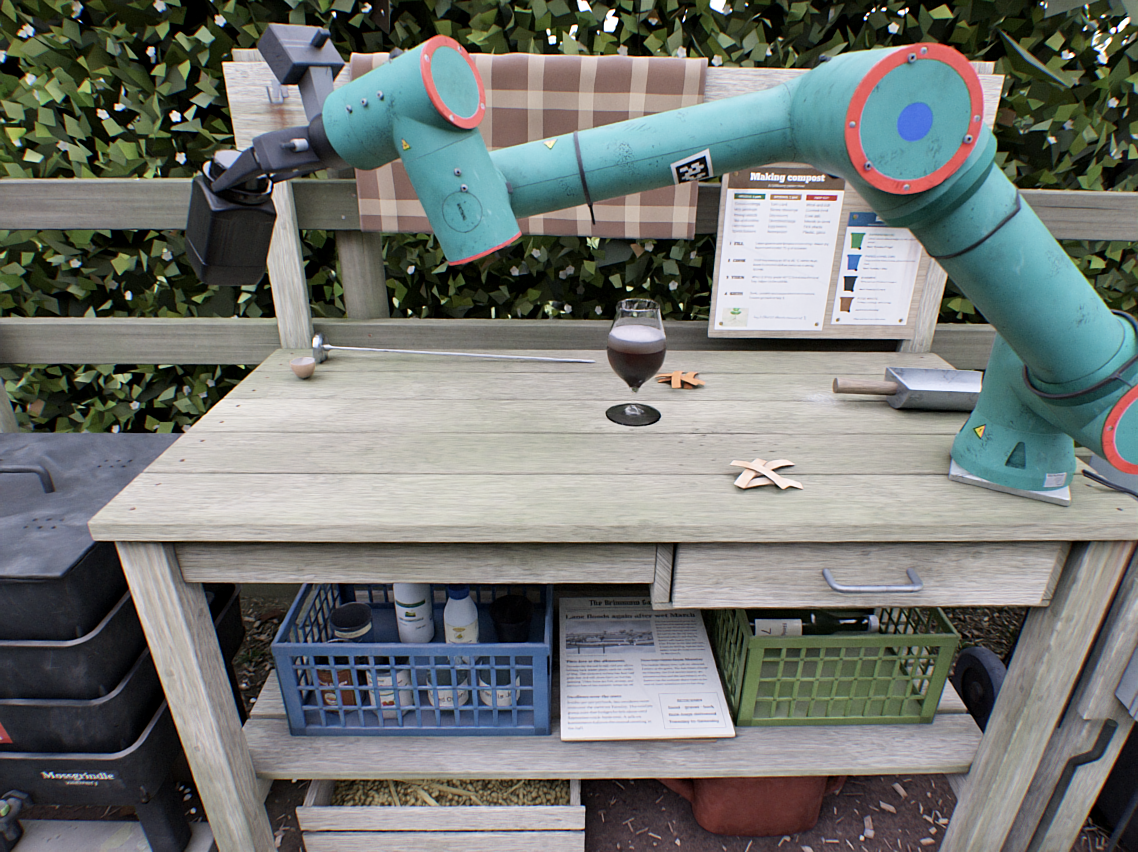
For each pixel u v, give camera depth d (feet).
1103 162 5.129
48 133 4.760
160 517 2.738
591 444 3.356
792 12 4.739
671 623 4.673
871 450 3.337
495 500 2.889
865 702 3.969
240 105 3.843
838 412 3.729
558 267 5.563
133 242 5.673
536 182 2.455
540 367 4.271
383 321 4.702
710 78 3.834
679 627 4.639
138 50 5.013
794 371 4.269
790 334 4.517
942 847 4.036
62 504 3.422
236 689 4.738
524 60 3.762
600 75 3.774
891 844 4.526
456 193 2.139
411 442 3.350
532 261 5.431
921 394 3.616
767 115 2.394
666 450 3.310
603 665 4.323
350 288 4.662
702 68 3.778
